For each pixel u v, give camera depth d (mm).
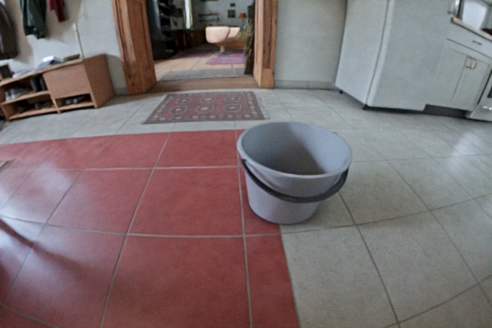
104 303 343
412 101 1187
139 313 336
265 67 1593
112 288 380
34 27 1061
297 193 439
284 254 480
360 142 945
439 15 751
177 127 1087
